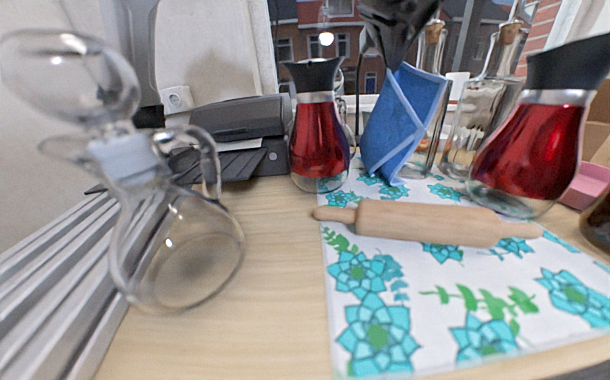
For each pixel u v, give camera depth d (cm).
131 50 19.4
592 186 21.3
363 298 12.4
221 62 48.9
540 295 10.4
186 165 31.1
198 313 12.0
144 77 23.0
